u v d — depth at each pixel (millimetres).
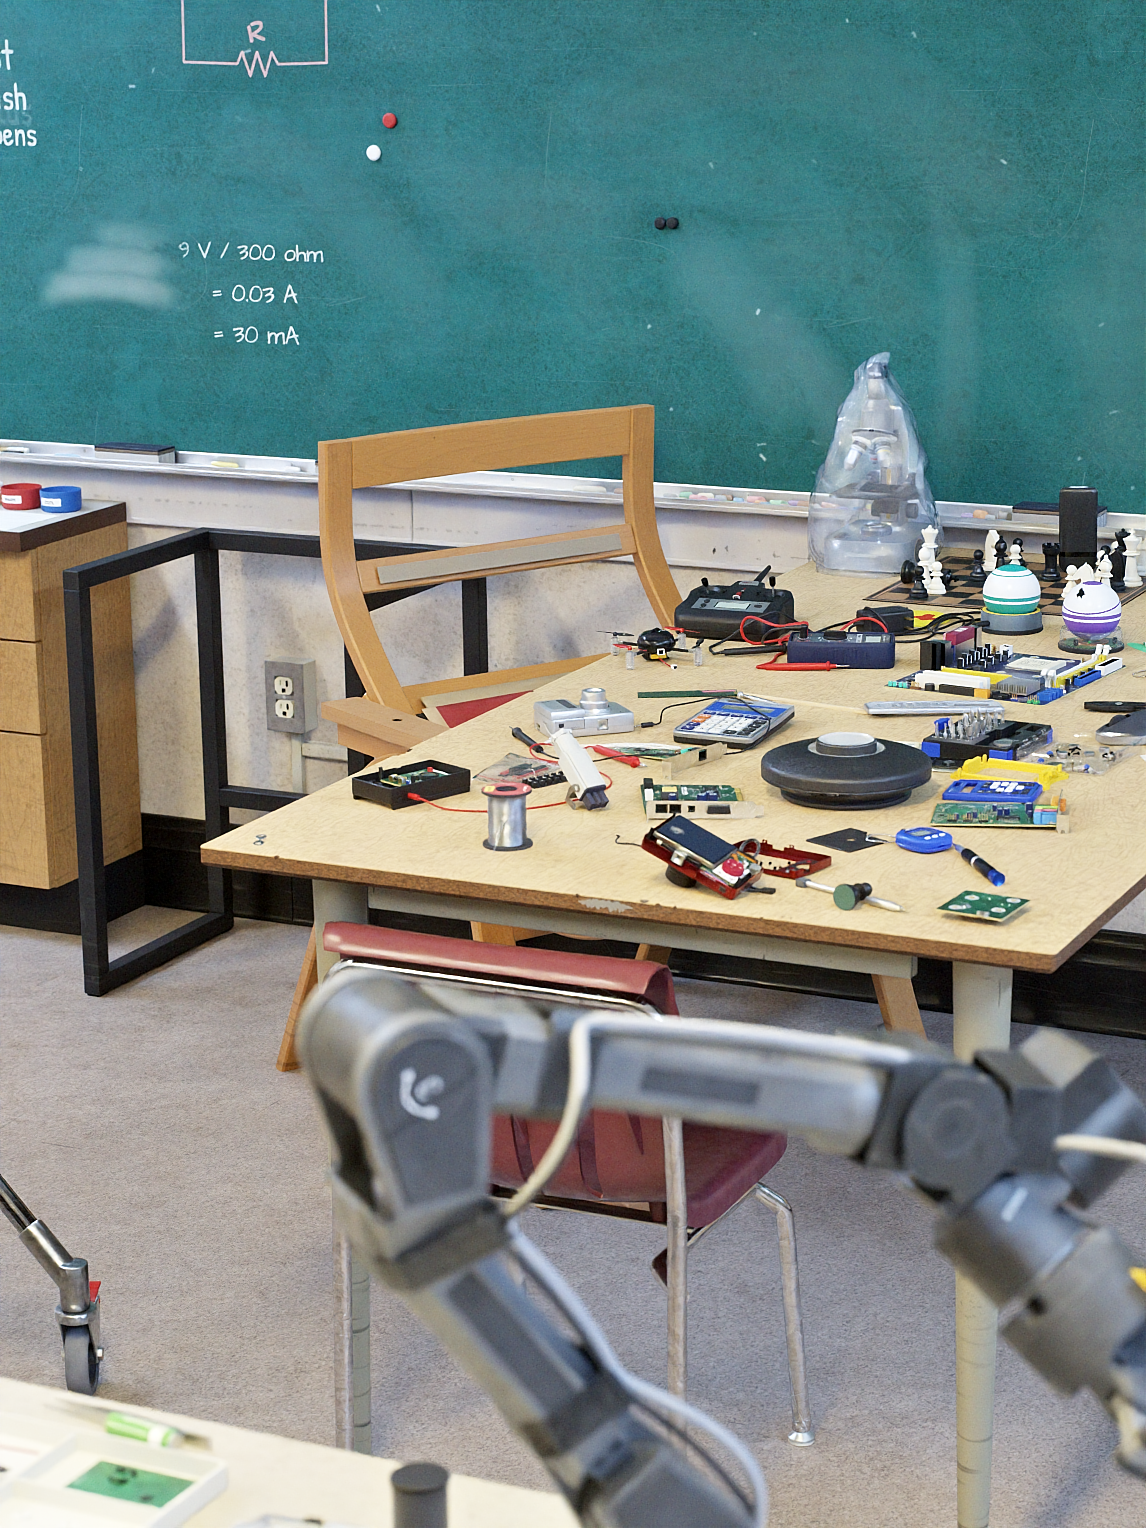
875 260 4871
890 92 4802
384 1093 1426
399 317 5240
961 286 4822
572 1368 1519
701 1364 3876
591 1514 1589
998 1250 1596
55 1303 4073
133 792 5648
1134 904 4937
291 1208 4363
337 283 5275
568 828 3410
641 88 4971
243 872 5612
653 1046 1501
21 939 5532
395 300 5236
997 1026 3115
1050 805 3454
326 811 3488
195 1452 1967
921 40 4764
